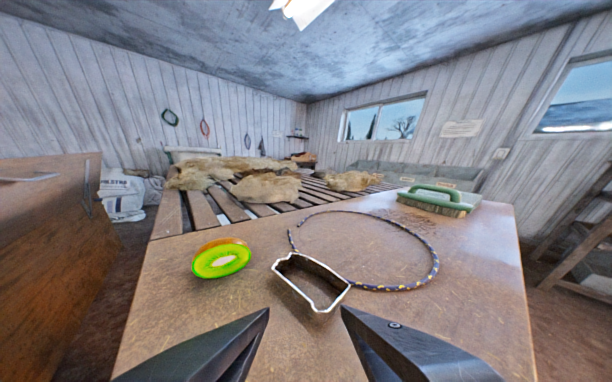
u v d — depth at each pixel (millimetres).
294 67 1799
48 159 538
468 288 174
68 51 1461
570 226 1132
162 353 50
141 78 1774
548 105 1222
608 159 1041
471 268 207
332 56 1558
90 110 1652
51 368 490
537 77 1179
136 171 1589
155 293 147
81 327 655
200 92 2111
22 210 471
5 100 1374
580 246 857
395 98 1971
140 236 1325
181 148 1794
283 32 1283
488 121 1401
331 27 1205
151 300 140
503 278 192
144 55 1725
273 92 2595
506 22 1077
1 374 381
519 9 983
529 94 1219
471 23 1102
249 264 191
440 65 1564
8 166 410
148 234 1361
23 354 431
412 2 978
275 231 274
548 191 1236
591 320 813
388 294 160
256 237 252
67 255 651
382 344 58
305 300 133
